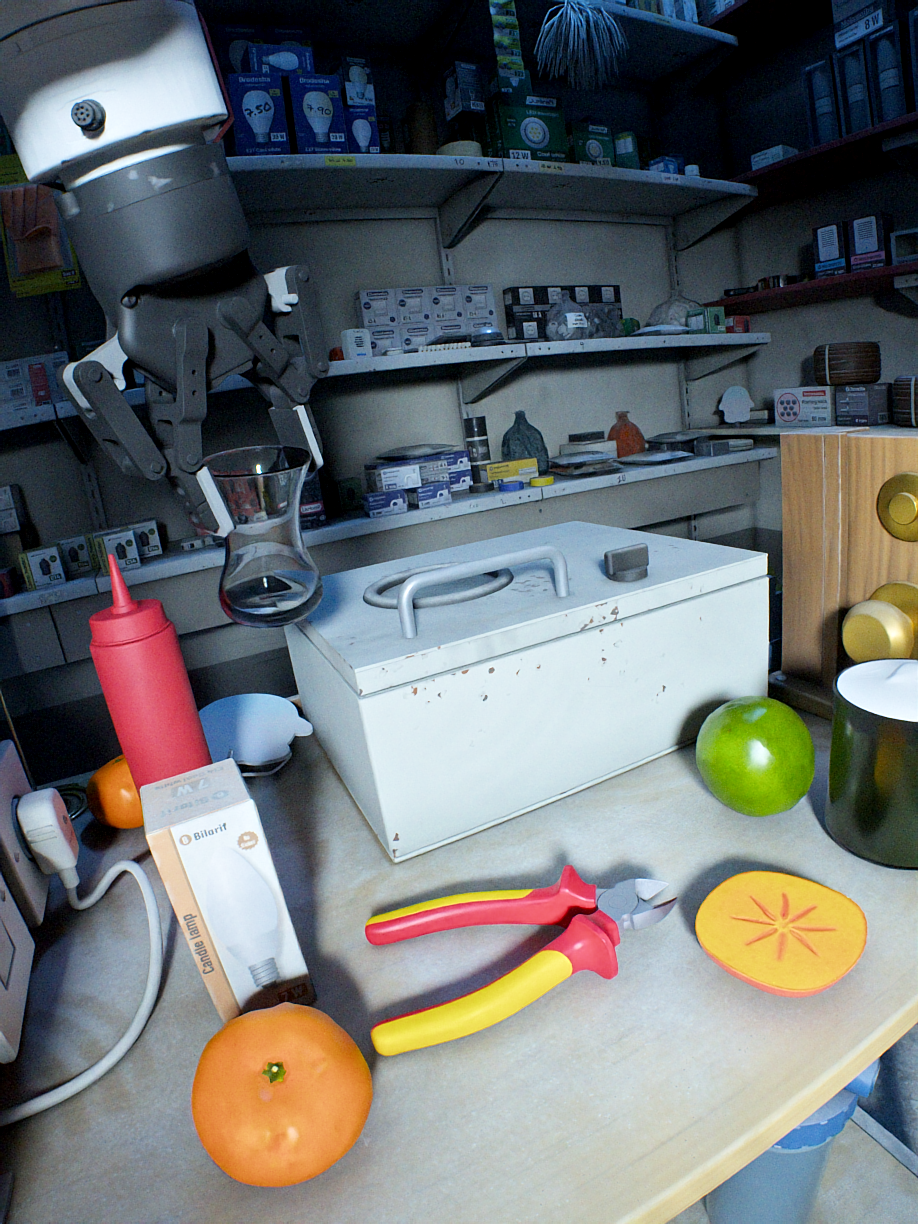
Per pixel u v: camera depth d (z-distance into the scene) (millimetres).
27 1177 211
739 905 298
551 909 321
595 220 1899
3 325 1329
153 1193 206
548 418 1997
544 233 1861
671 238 2031
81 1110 241
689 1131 215
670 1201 194
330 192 1450
